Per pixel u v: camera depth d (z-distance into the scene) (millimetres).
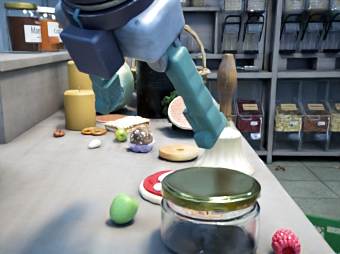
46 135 752
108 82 378
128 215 384
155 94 865
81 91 813
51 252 344
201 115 323
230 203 307
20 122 756
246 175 360
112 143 694
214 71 3048
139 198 455
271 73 2926
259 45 3199
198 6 3008
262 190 481
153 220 400
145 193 450
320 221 1615
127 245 353
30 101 809
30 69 811
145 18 261
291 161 3144
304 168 2979
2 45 3372
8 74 703
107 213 416
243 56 3038
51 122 869
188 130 795
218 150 526
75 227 387
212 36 3158
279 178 2759
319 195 2474
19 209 429
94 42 262
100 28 265
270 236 371
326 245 358
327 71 2952
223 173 366
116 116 905
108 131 785
